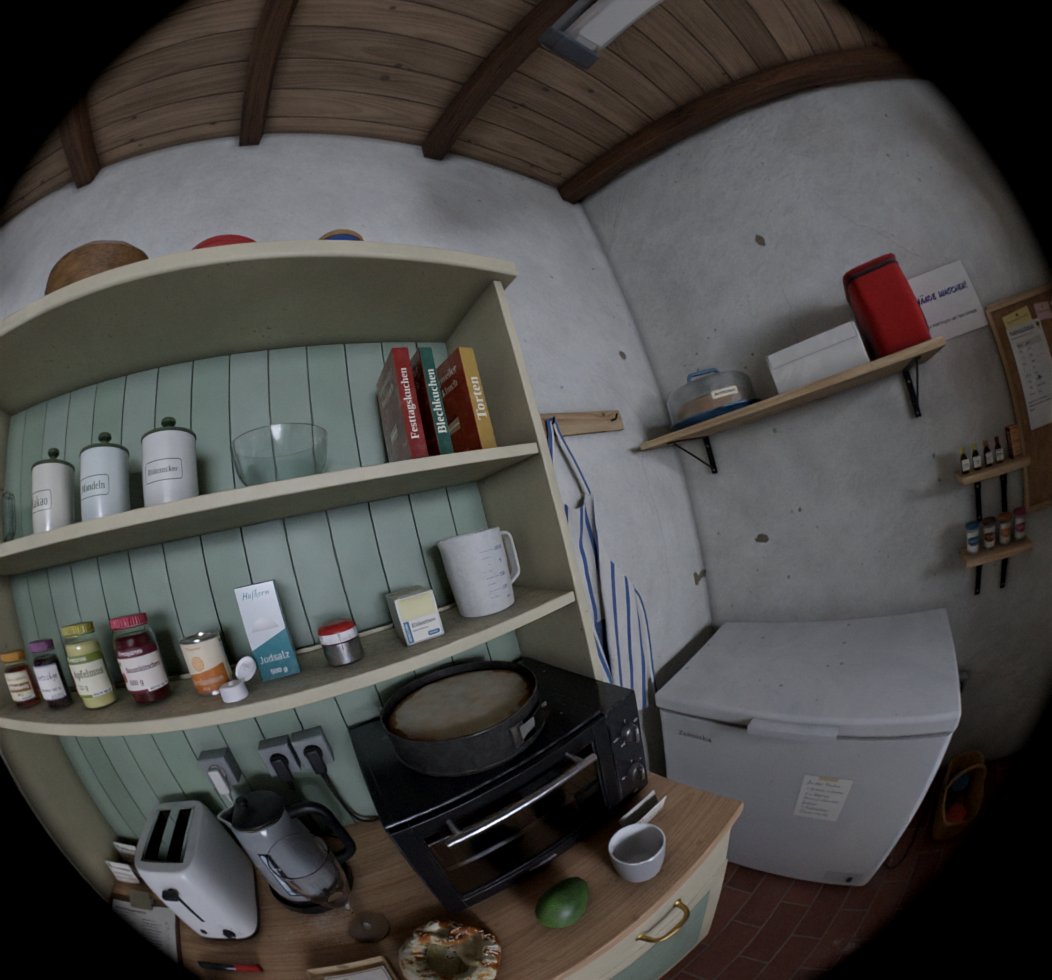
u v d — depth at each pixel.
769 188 0.742
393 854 0.405
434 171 0.994
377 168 0.862
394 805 0.321
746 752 0.627
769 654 0.827
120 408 0.408
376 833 0.464
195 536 0.486
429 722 0.459
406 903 0.279
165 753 0.320
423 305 0.675
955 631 0.417
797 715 0.527
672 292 1.228
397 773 0.396
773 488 1.051
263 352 0.611
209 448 0.526
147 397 0.450
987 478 0.311
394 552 0.700
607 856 0.352
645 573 1.122
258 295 0.455
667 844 0.337
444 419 0.588
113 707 0.212
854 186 0.473
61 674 0.165
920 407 0.547
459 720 0.455
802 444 0.935
